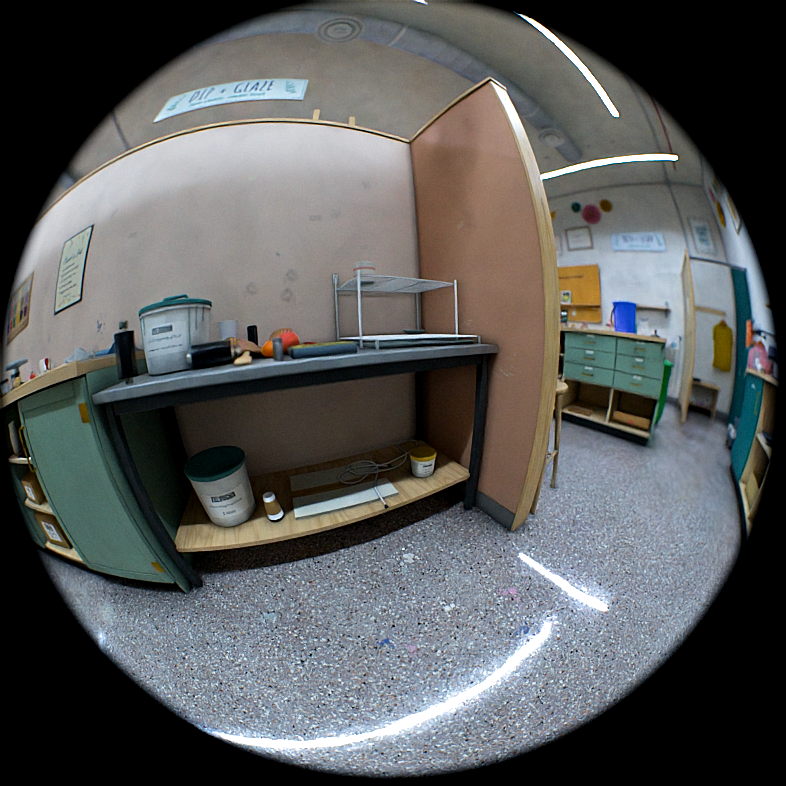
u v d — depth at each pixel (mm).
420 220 1185
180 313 513
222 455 757
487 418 1003
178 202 619
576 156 1444
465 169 801
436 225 1081
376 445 1370
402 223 1184
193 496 792
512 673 261
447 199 962
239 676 218
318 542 902
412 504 1166
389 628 510
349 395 1240
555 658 250
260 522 729
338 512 825
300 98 702
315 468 1133
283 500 873
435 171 970
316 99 1271
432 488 959
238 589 577
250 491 776
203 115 835
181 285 755
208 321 648
